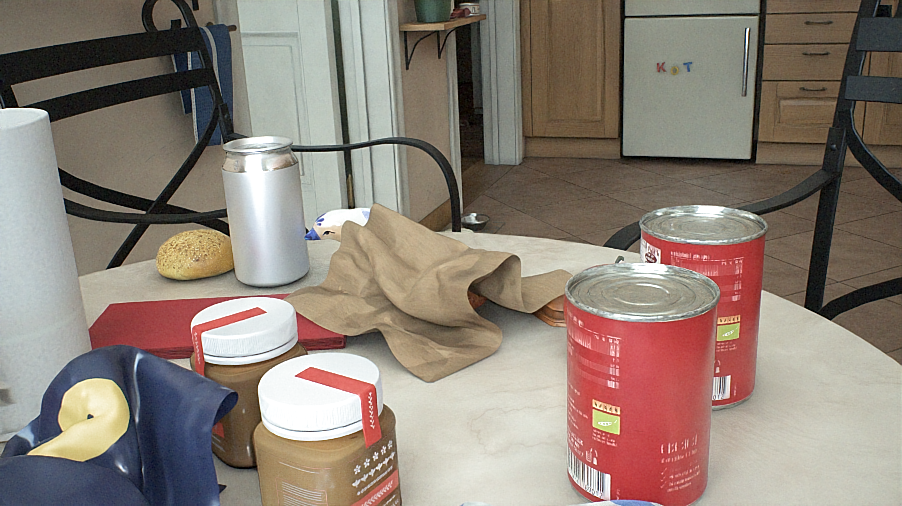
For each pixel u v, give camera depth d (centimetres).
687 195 374.7
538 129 448.5
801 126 406.4
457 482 47.8
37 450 39.6
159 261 80.4
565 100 439.3
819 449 49.1
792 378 57.3
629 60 417.7
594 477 44.4
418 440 52.1
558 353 62.5
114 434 40.5
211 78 167.9
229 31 195.3
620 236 101.5
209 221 166.7
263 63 303.5
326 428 39.9
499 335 63.4
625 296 43.7
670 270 46.6
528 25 433.5
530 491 46.7
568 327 44.2
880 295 119.9
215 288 78.4
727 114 410.4
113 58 149.7
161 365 45.0
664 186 390.4
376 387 41.5
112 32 167.6
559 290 68.2
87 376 41.7
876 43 117.7
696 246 50.6
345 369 43.0
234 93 204.6
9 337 52.4
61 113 136.7
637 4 408.4
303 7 287.3
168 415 43.3
